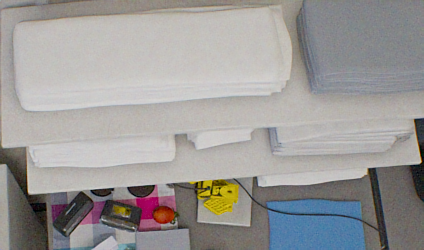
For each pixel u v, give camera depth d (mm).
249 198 2202
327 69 1387
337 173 2192
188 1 1514
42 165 1756
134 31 1400
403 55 1399
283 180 2183
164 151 1691
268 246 2179
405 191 2233
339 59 1394
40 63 1379
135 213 2136
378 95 1461
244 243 2180
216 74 1379
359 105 1454
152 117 1439
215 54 1389
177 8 1436
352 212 2205
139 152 1690
